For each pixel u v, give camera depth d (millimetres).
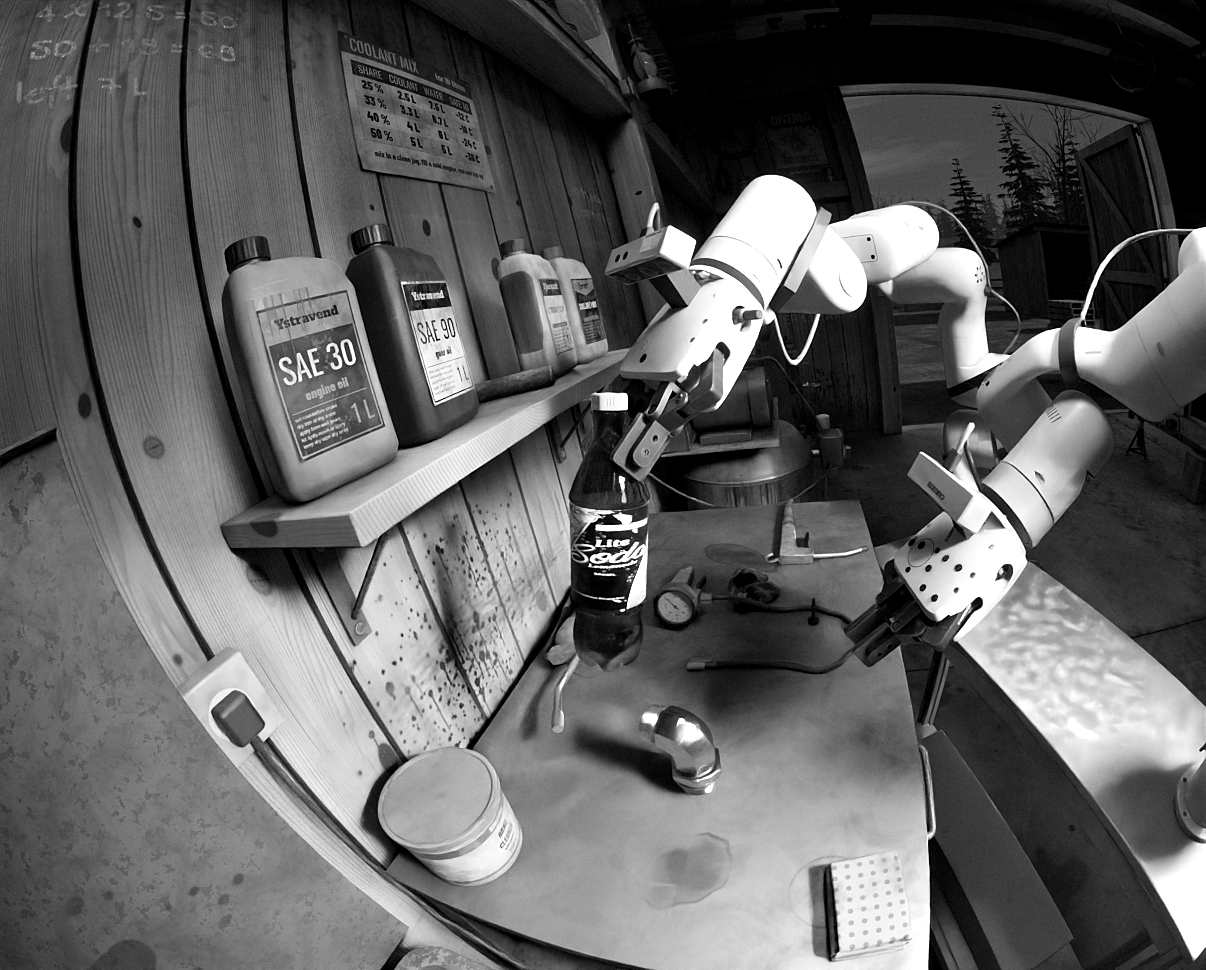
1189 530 1197
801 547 892
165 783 207
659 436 344
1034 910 414
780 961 260
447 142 660
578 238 1161
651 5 2185
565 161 1118
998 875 542
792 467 1225
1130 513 1600
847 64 2473
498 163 817
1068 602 553
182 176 282
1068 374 250
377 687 512
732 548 960
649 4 2171
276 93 355
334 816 415
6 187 113
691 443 1223
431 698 592
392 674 537
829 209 3299
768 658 643
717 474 1272
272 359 283
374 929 309
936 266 518
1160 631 931
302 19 347
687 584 826
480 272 759
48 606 164
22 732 122
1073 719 375
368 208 522
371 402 351
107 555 252
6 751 105
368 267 360
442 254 668
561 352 677
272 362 283
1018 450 295
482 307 762
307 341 303
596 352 820
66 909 89
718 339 330
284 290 284
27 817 100
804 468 1248
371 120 501
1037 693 446
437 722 595
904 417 4046
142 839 172
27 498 158
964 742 1104
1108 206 2607
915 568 355
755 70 2795
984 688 533
